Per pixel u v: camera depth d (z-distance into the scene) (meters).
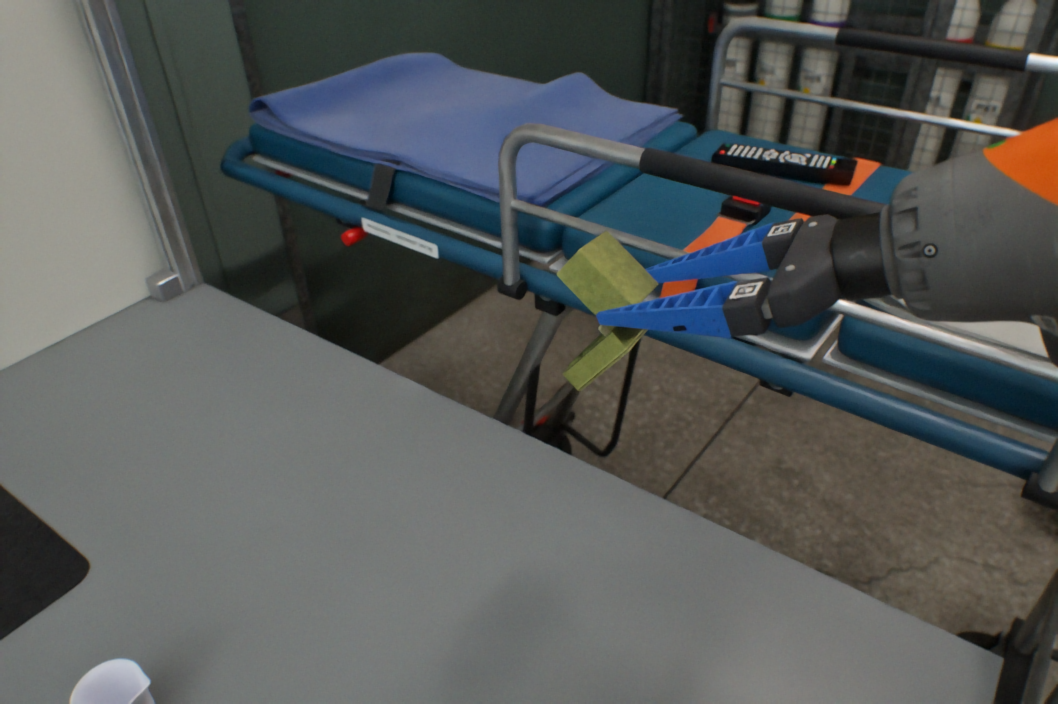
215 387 1.114
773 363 0.877
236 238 1.773
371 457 0.989
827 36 1.189
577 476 0.953
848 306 0.756
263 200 1.796
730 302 0.513
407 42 2.070
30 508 0.934
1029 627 1.360
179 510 0.925
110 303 1.266
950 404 0.818
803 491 1.964
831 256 0.507
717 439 2.126
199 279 1.343
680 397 2.274
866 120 3.306
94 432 1.042
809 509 1.915
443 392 2.321
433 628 0.786
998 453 0.759
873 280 0.499
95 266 1.225
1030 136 0.437
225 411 1.070
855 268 0.500
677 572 0.834
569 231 1.035
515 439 1.009
